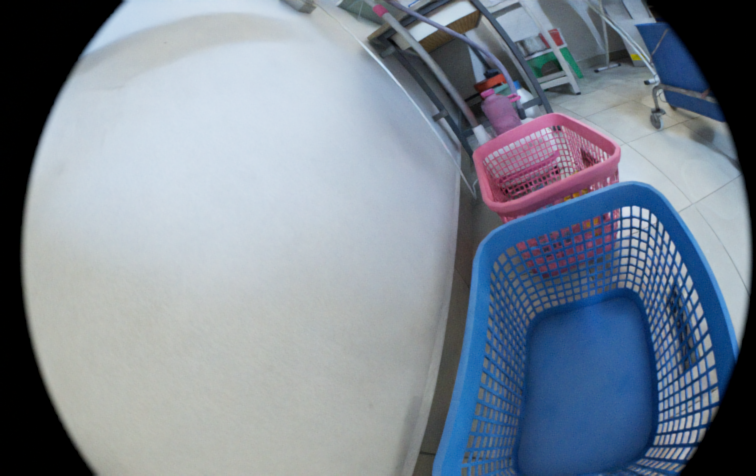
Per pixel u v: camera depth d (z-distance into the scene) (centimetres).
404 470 24.5
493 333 26.7
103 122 7.0
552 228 27.9
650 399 12.2
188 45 15.2
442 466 14.0
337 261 29.3
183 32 13.6
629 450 9.6
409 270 40.9
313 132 32.8
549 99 111.3
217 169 19.6
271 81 28.2
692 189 16.9
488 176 55.6
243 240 20.5
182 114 16.1
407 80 92.0
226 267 18.4
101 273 8.1
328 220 30.2
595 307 31.1
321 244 28.2
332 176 33.3
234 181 21.0
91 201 7.3
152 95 12.2
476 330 23.8
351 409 23.3
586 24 72.7
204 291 16.2
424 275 44.3
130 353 8.8
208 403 12.8
